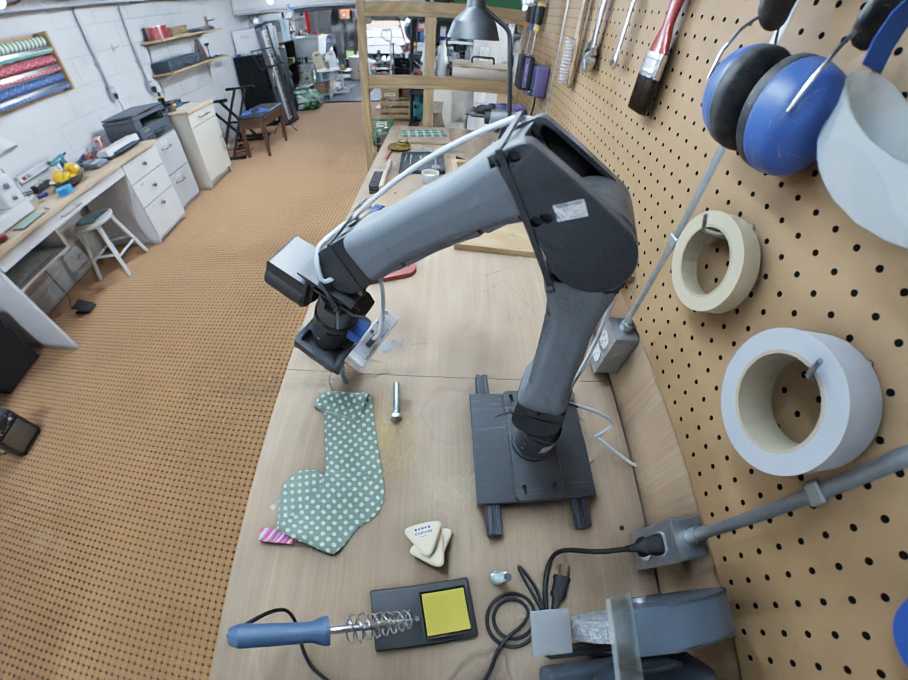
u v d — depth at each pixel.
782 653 0.196
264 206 2.673
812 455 0.174
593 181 0.233
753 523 0.262
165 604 0.933
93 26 1.643
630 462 0.534
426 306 0.745
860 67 0.156
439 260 0.850
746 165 0.284
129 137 1.884
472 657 0.358
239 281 2.053
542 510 0.490
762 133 0.196
